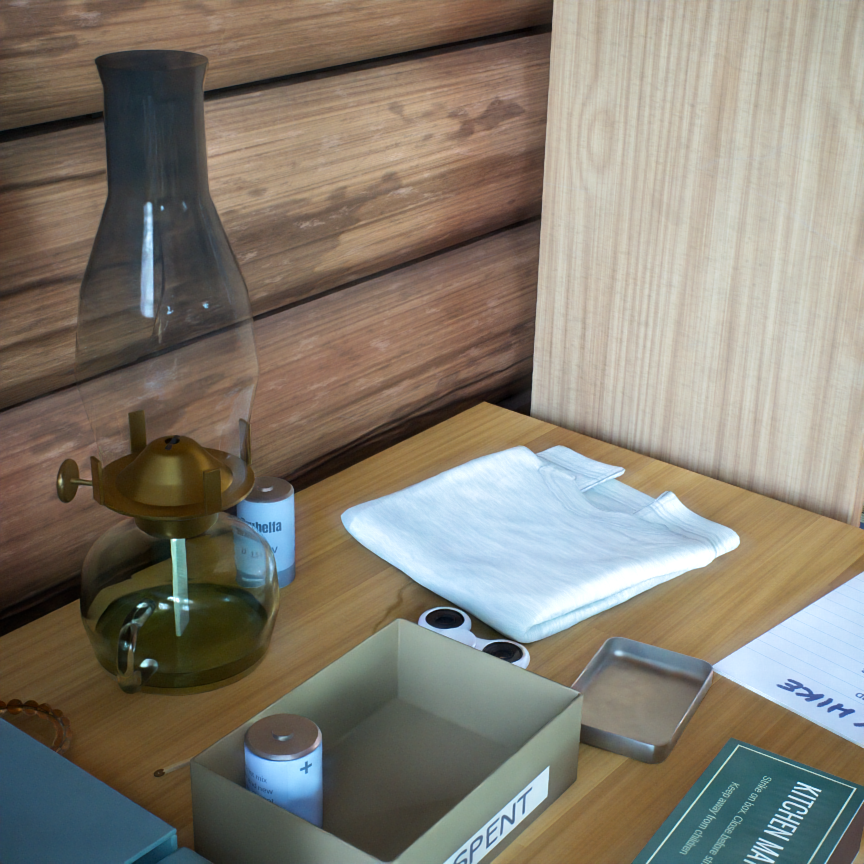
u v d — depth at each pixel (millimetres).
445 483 955
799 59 917
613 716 759
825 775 662
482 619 828
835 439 984
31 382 822
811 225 947
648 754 720
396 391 1069
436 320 1093
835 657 812
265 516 843
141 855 529
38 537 842
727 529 926
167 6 799
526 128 1109
